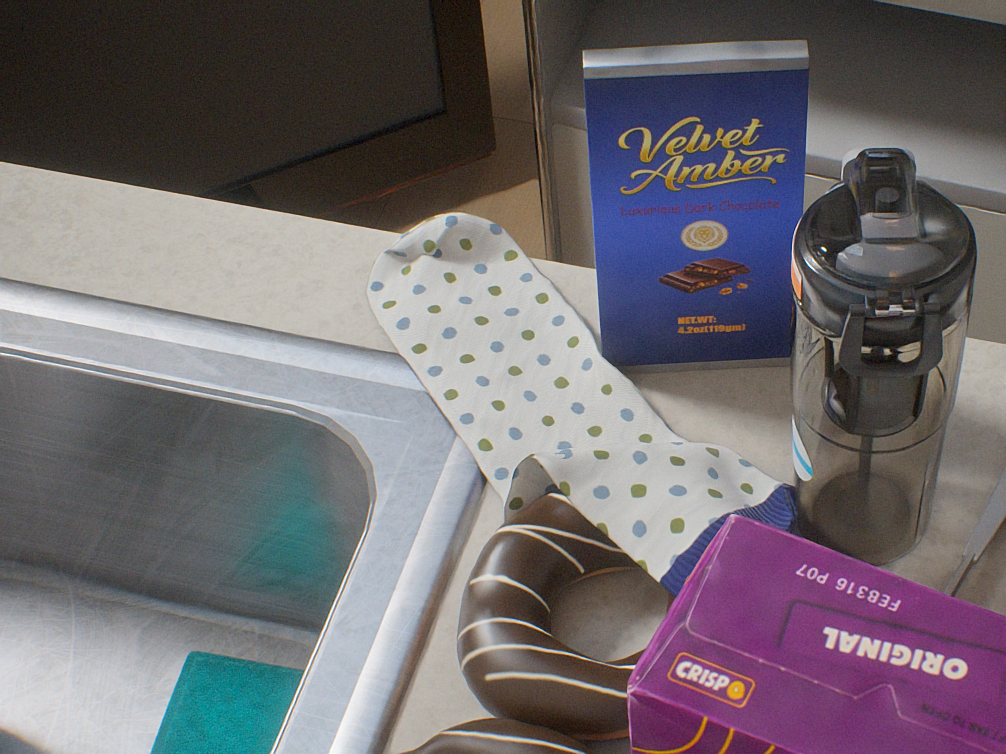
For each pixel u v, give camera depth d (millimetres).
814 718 515
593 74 732
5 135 1792
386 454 832
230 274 897
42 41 1742
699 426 842
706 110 748
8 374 878
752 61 732
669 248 802
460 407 841
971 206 1299
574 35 1358
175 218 919
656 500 774
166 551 941
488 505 818
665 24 1380
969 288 692
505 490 820
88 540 951
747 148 764
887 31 1374
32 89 1772
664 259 807
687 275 815
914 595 538
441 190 2128
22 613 966
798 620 533
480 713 759
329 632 779
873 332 684
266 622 959
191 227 915
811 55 1360
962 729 512
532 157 2157
